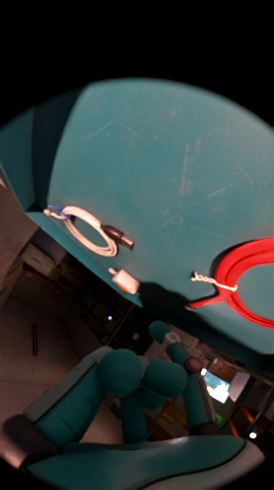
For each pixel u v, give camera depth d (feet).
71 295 13.096
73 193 0.256
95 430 3.301
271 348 0.286
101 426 3.731
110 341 8.303
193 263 0.269
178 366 0.175
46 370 4.409
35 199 0.416
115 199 0.217
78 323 11.442
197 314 0.598
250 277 0.169
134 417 0.173
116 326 8.558
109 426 3.959
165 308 0.994
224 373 3.837
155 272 0.468
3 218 1.755
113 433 3.561
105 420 4.286
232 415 2.423
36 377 3.764
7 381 2.550
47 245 3.454
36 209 0.485
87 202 0.274
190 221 0.170
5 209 1.683
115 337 8.262
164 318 0.956
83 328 10.624
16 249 2.436
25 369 3.401
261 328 0.257
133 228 0.289
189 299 0.490
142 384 0.181
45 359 6.000
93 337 9.367
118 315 9.037
